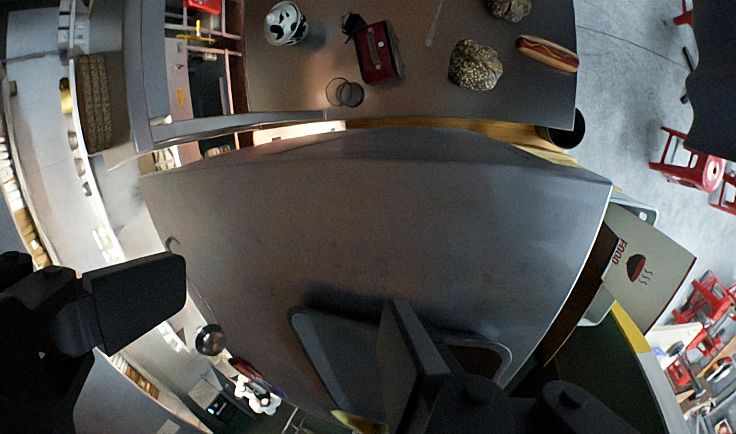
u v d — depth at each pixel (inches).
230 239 9.24
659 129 26.30
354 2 14.46
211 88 57.92
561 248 4.60
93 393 15.29
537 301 5.47
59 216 23.86
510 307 5.88
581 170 4.26
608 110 32.60
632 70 24.64
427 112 17.42
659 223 34.53
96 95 4.61
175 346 55.35
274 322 11.41
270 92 21.08
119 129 5.84
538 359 33.70
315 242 7.30
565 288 4.96
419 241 5.97
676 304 36.48
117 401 19.82
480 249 5.46
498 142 11.89
